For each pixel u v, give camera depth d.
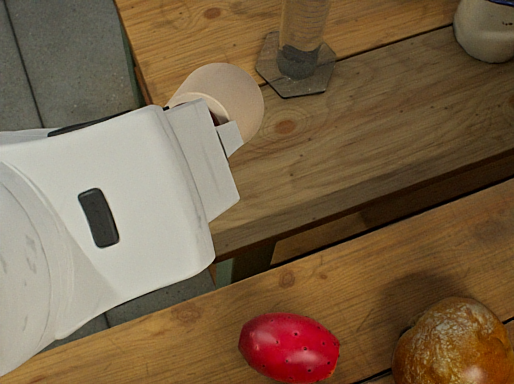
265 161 0.831
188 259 0.309
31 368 0.698
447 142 0.846
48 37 1.749
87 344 0.707
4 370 0.304
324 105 0.852
